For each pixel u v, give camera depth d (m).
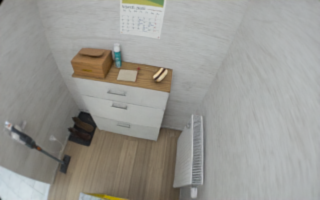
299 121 0.297
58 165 1.368
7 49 0.518
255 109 0.556
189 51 0.998
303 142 0.262
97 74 0.955
